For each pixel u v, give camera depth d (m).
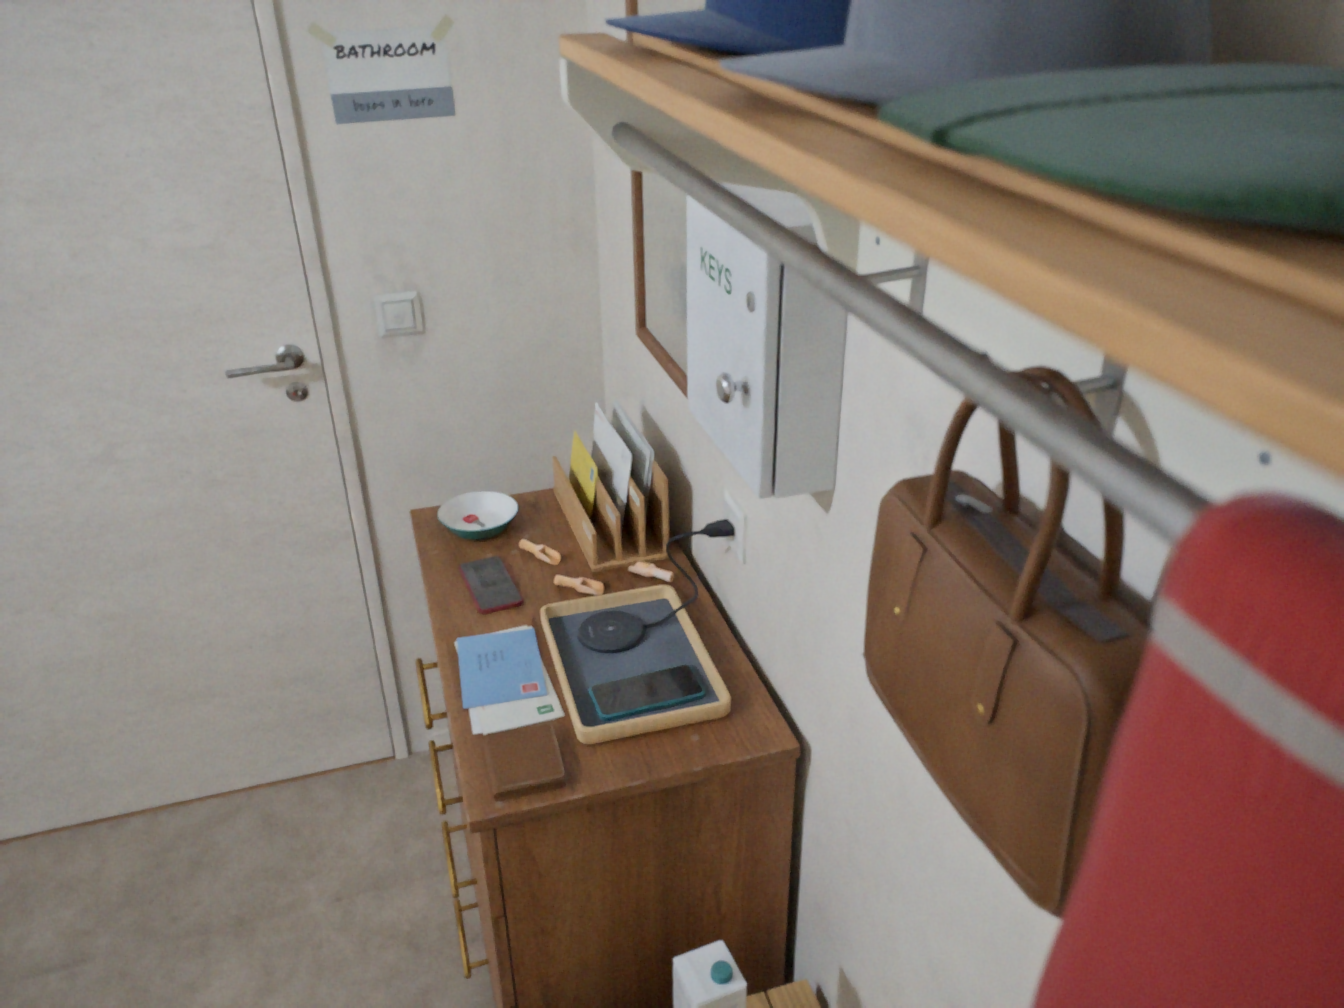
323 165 1.929
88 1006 2.023
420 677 1.679
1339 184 0.306
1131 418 0.680
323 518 2.237
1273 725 0.283
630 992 1.535
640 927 1.477
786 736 1.402
